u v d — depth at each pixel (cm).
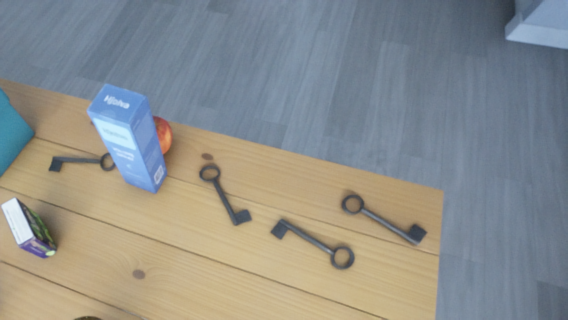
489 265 118.9
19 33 196.6
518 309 112.0
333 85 161.0
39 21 200.2
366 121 150.3
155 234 51.2
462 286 116.5
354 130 148.7
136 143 40.6
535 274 116.4
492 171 134.9
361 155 142.7
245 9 190.8
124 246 50.7
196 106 161.7
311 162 54.8
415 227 48.0
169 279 48.0
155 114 161.4
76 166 57.9
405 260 46.7
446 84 156.2
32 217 49.1
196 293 46.8
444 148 141.2
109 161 57.9
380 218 48.7
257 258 48.4
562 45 159.4
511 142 140.1
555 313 110.6
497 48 163.6
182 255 49.4
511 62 159.1
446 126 146.0
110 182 56.0
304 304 45.1
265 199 52.4
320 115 153.7
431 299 44.2
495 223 125.4
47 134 61.6
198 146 57.9
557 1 146.3
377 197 51.2
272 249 48.8
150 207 53.3
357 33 175.5
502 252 120.6
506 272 117.4
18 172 58.3
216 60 174.5
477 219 126.6
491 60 160.5
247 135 151.8
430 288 44.8
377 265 46.7
